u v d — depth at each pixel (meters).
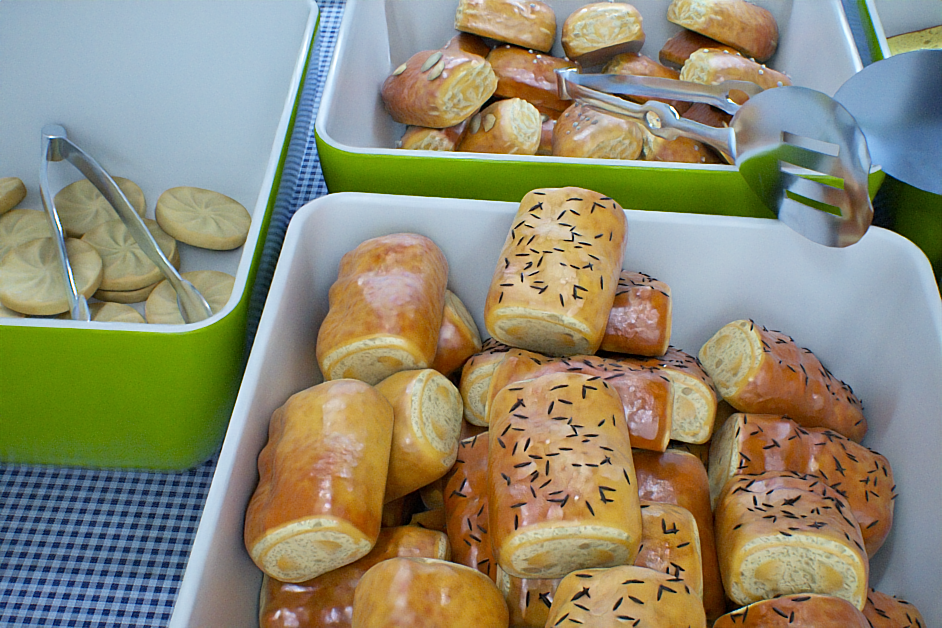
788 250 0.476
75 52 0.622
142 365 0.434
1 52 0.624
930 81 0.467
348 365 0.442
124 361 0.433
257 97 0.632
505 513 0.343
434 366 0.464
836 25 0.586
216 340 0.430
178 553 0.494
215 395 0.455
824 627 0.328
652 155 0.614
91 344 0.426
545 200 0.447
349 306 0.450
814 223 0.439
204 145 0.647
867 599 0.392
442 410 0.426
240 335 0.442
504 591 0.366
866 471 0.434
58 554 0.493
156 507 0.511
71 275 0.571
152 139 0.646
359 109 0.595
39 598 0.477
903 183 0.520
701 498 0.408
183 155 0.650
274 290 0.436
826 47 0.599
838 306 0.491
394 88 0.629
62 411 0.463
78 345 0.427
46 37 0.618
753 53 0.668
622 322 0.450
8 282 0.566
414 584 0.332
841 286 0.485
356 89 0.591
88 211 0.631
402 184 0.510
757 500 0.388
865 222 0.412
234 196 0.653
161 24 0.610
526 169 0.500
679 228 0.473
